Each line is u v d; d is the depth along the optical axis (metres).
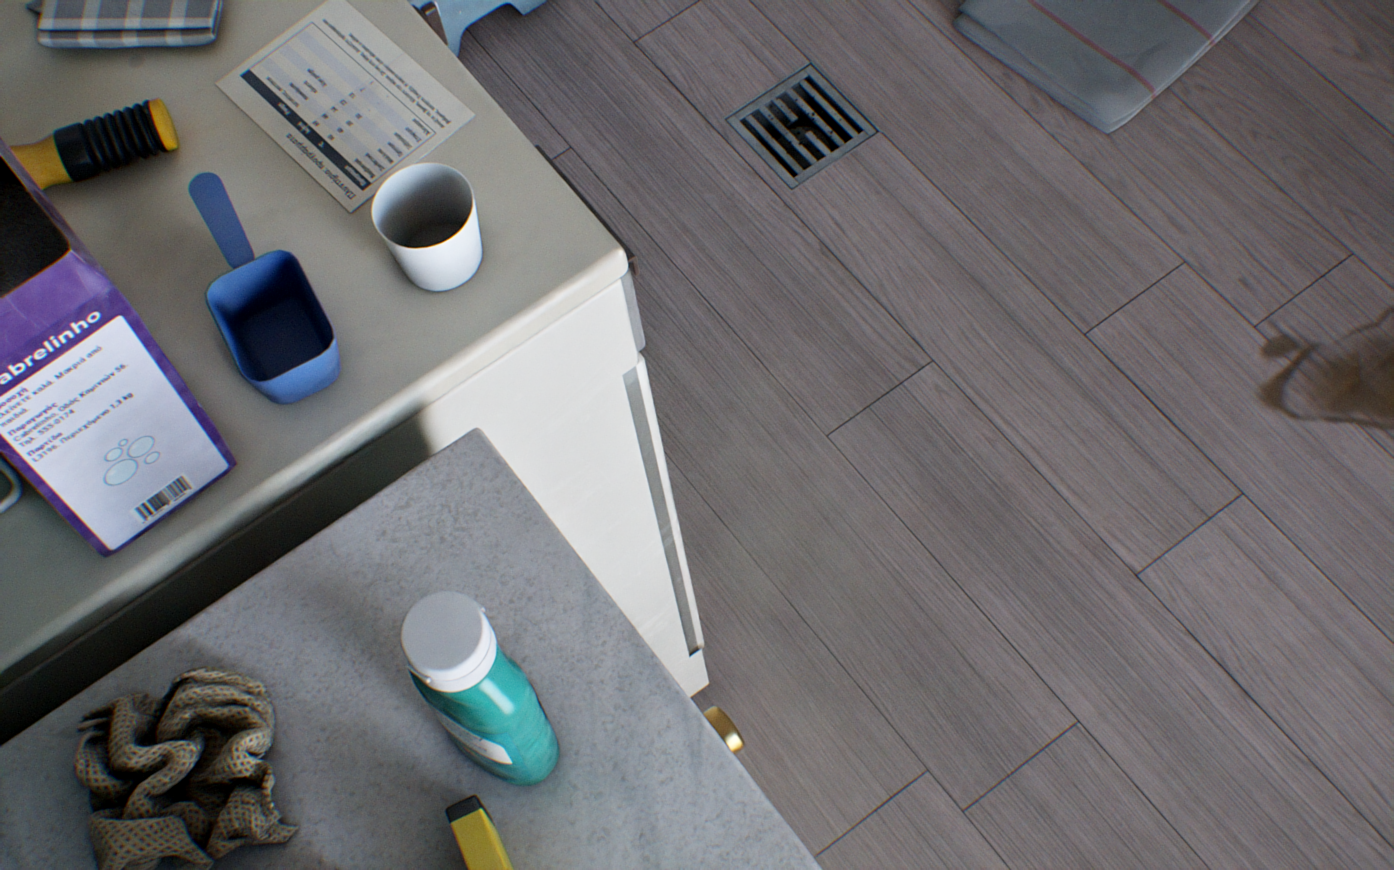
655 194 2.155
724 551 1.938
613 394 1.242
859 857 1.778
